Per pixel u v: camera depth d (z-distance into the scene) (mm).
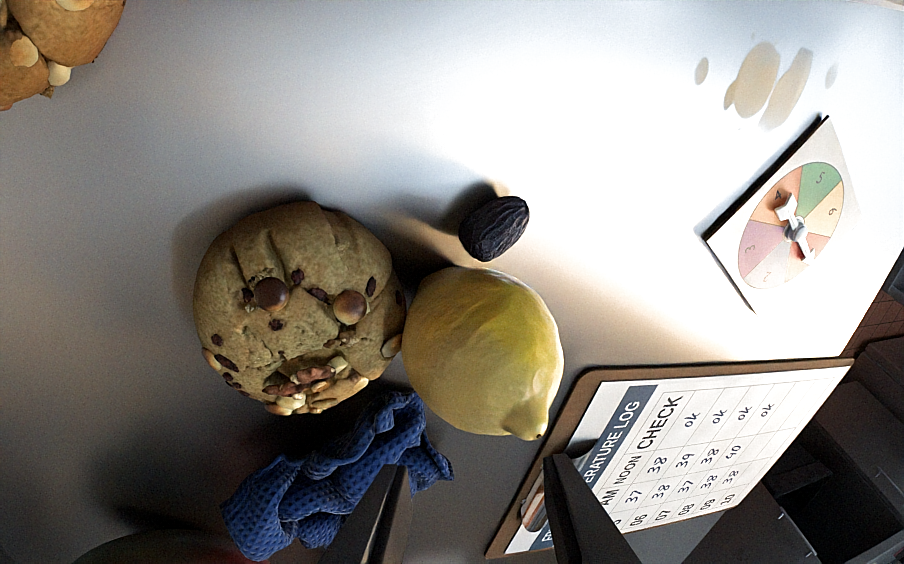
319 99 180
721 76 214
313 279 183
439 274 218
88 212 178
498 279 199
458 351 181
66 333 204
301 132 185
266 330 184
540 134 210
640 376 319
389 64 179
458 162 209
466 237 214
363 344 201
